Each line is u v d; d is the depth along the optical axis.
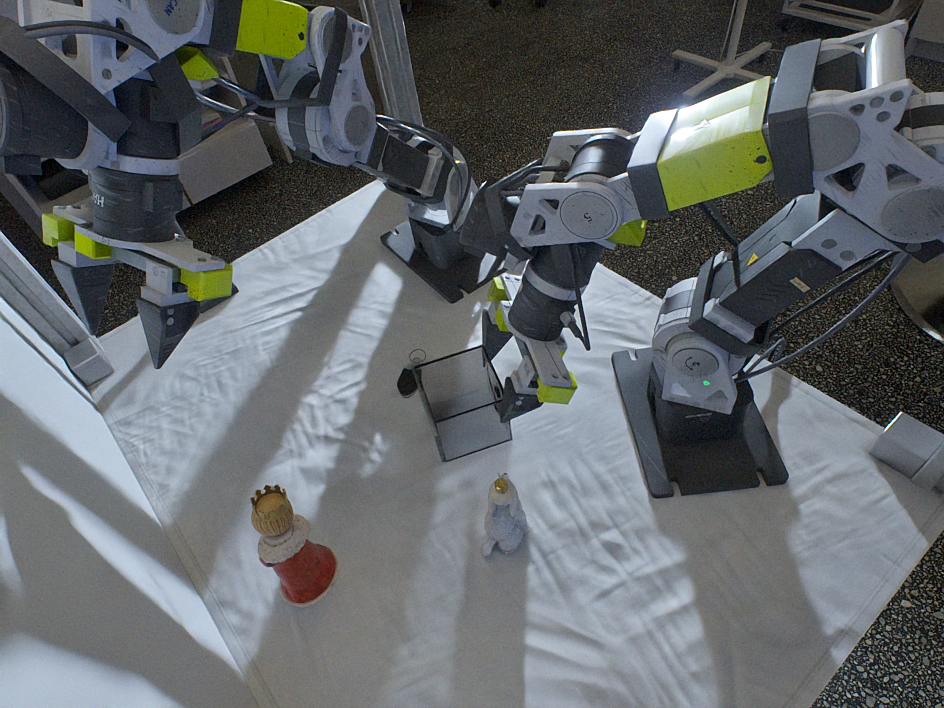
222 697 0.445
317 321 0.804
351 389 0.723
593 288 0.777
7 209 2.644
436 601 0.552
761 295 0.455
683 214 2.059
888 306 1.701
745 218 2.006
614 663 0.502
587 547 0.566
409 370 0.722
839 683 1.154
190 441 0.704
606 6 3.172
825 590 0.517
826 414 0.622
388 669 0.521
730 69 2.437
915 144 0.346
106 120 0.383
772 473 0.579
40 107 0.360
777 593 0.520
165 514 0.647
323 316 0.809
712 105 0.415
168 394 0.756
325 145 0.555
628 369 0.678
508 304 0.593
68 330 0.767
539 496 0.604
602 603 0.533
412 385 0.705
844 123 0.338
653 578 0.541
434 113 2.706
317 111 0.539
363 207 0.954
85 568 0.373
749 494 0.578
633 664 0.500
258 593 0.579
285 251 0.908
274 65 3.240
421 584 0.564
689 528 0.565
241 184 2.538
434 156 0.715
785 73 0.370
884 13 2.543
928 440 0.552
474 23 3.253
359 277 0.850
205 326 0.826
